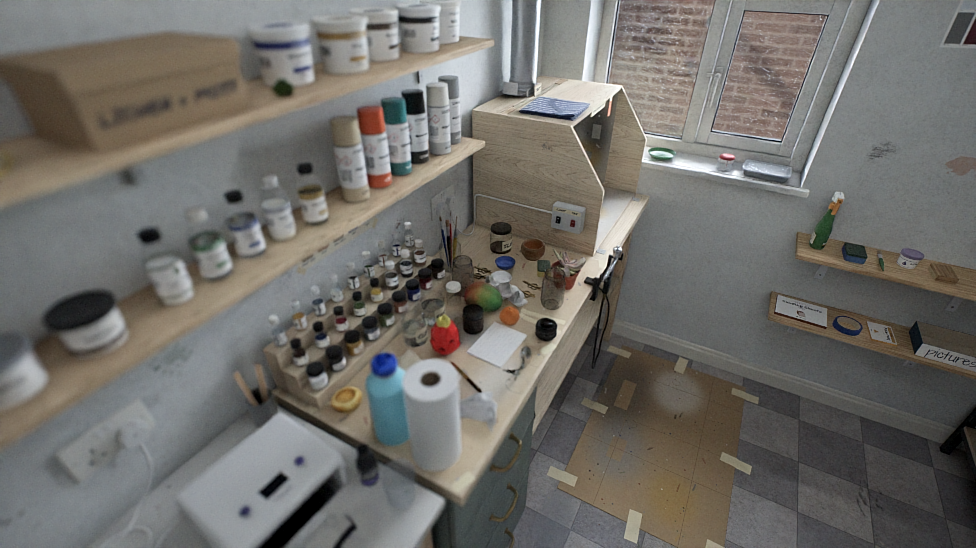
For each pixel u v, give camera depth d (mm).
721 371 2455
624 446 2084
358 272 1419
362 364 1268
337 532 922
